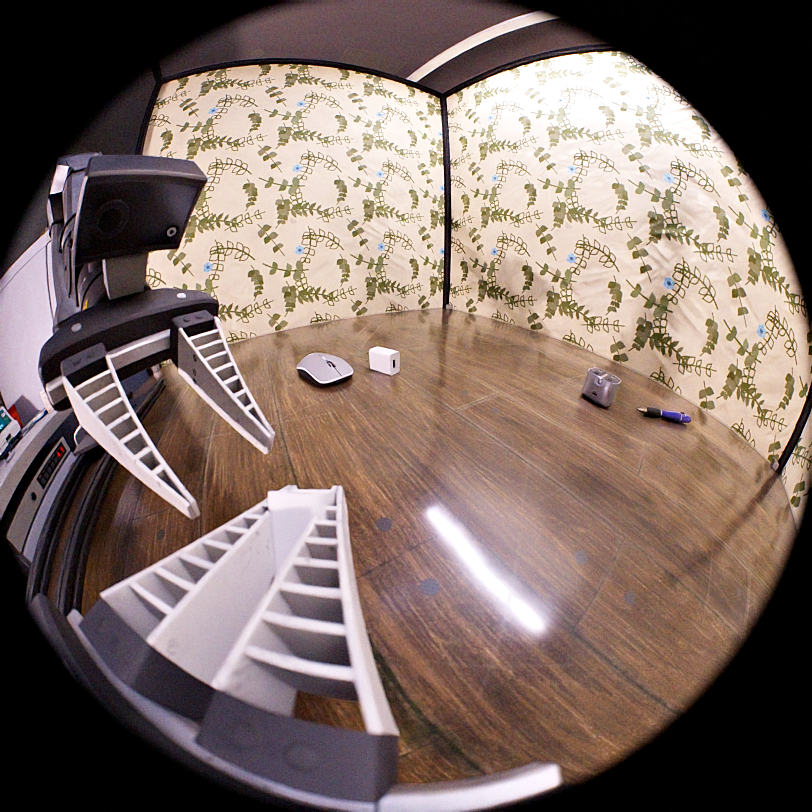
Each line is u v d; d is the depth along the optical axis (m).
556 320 0.539
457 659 0.067
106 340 0.054
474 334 0.533
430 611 0.091
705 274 0.144
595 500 0.135
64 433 0.296
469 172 0.540
